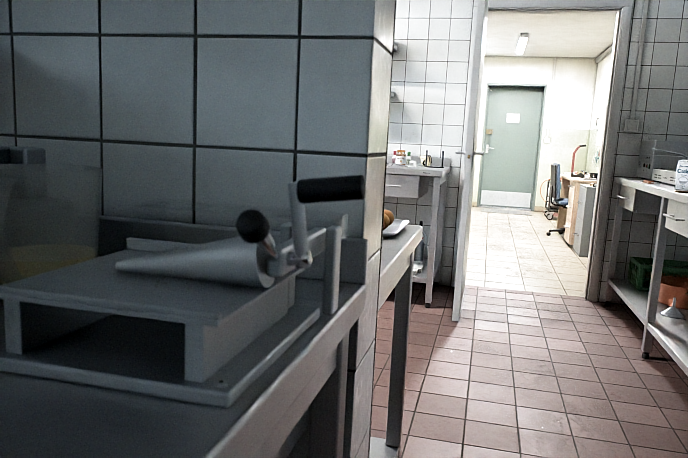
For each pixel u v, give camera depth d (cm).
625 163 408.3
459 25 421.1
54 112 88.3
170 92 83.4
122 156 86.7
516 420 235.2
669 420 241.6
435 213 376.9
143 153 85.8
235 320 47.6
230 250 48.8
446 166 435.8
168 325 55.0
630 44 397.0
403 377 159.8
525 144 1020.5
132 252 62.3
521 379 276.5
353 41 76.3
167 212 86.2
